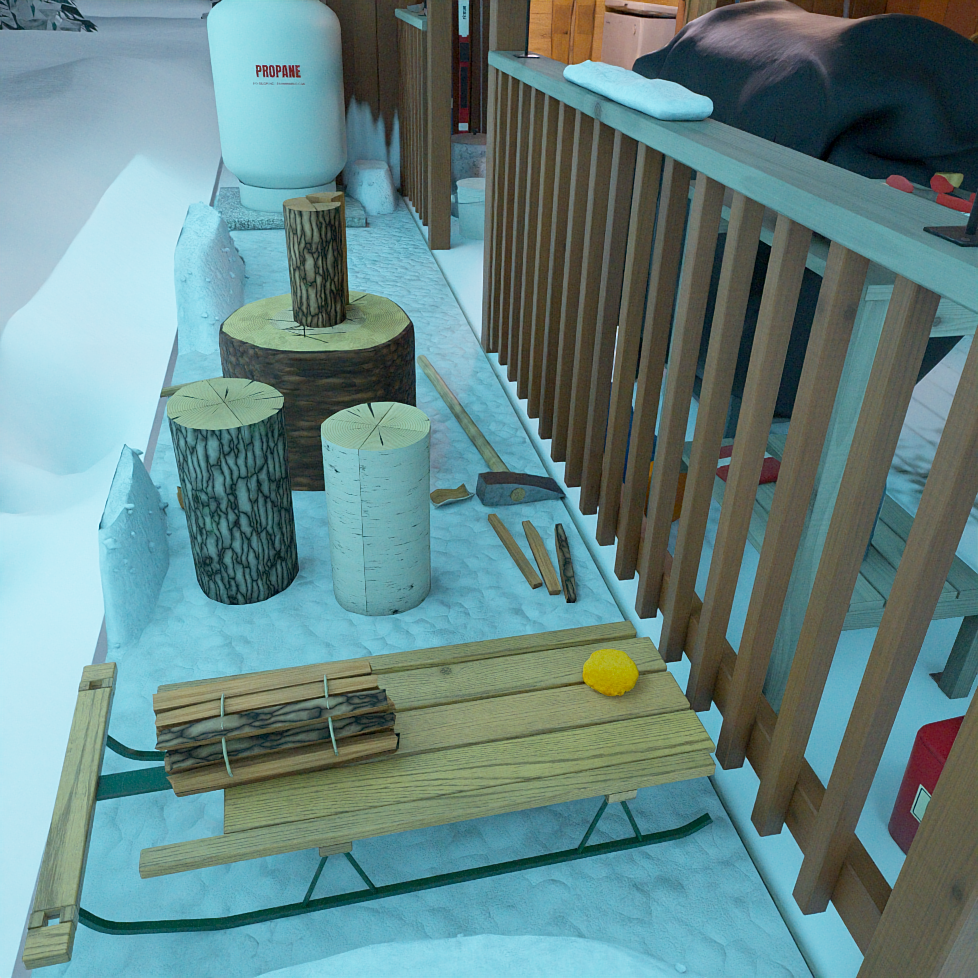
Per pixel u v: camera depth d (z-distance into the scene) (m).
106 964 1.156
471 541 2.022
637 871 1.298
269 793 1.206
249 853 1.124
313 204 2.062
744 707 1.323
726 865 1.311
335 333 2.126
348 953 0.873
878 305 1.165
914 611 0.919
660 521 1.591
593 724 1.344
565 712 1.352
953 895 0.895
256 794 1.204
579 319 1.927
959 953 0.919
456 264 3.855
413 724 1.322
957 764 0.874
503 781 1.235
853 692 1.633
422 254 3.974
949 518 0.861
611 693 1.367
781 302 1.131
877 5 5.035
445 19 3.569
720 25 2.280
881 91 1.644
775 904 1.266
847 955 1.195
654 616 1.707
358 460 1.599
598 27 7.863
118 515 1.718
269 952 1.176
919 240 0.851
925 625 0.933
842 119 1.675
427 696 1.373
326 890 1.257
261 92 4.009
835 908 1.163
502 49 2.525
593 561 1.969
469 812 1.185
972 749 0.852
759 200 1.121
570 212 1.929
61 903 1.062
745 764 1.477
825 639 1.098
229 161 4.259
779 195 1.074
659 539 1.612
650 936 1.212
